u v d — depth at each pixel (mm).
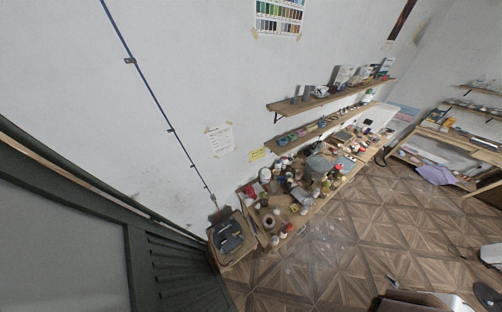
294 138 943
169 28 335
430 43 1887
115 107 367
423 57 2004
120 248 441
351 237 1579
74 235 325
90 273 307
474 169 2031
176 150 572
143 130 448
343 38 760
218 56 446
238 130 723
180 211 858
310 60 715
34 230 250
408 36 1324
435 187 2134
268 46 528
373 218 1754
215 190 954
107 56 300
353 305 1144
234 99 589
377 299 1168
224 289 1147
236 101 602
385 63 1274
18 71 232
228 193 1100
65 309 225
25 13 200
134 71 346
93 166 418
